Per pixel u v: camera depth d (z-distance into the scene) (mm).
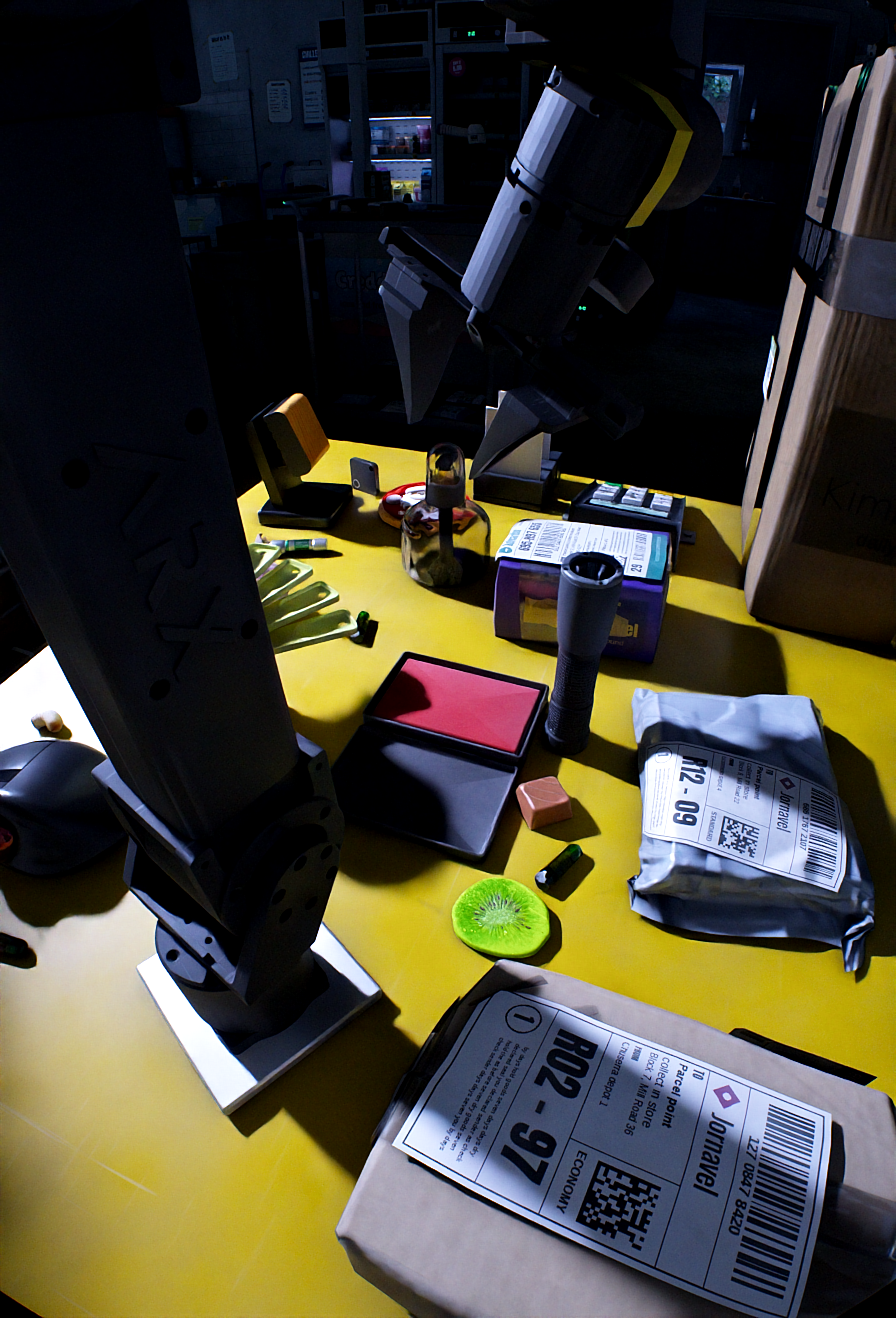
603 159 241
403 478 759
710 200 5840
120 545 140
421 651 515
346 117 4059
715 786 360
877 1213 158
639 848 376
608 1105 184
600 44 239
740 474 2568
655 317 4706
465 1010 216
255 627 185
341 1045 290
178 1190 239
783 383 508
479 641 525
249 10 4165
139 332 124
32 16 74
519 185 263
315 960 314
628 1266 153
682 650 517
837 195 390
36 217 99
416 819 390
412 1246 159
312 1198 239
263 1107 267
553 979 226
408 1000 308
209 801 196
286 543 620
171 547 150
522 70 3413
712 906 340
